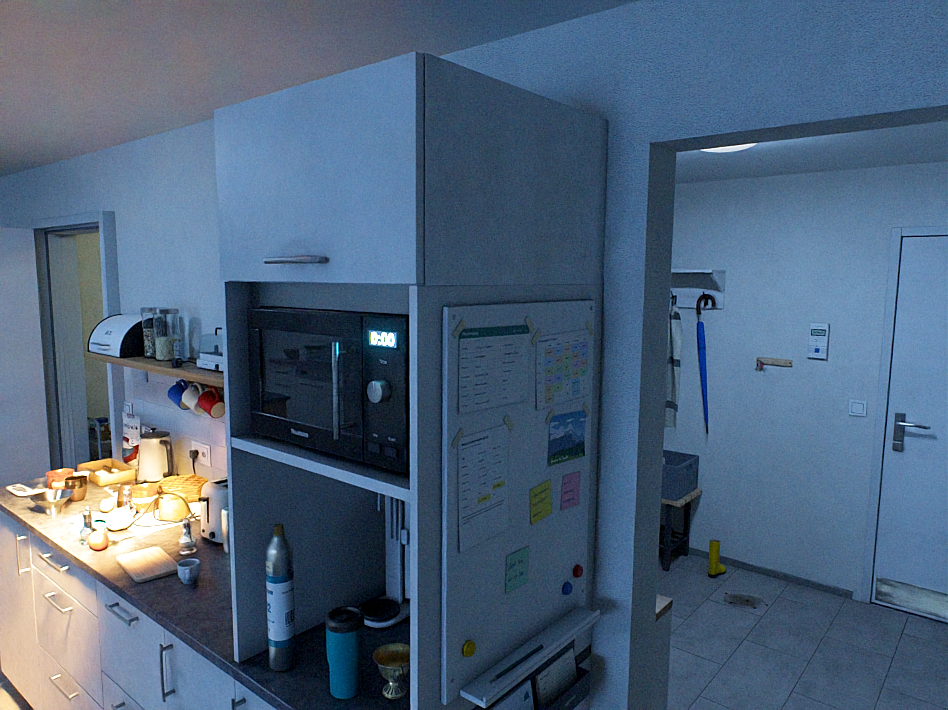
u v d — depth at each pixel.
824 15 1.212
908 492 3.580
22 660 2.666
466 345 1.163
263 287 1.463
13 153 3.330
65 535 2.306
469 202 1.158
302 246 1.259
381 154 1.101
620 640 1.601
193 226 2.717
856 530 3.756
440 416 1.147
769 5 1.269
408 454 1.175
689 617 3.580
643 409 1.534
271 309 1.399
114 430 3.260
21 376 3.706
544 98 1.303
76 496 2.632
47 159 3.500
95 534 2.173
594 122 1.454
